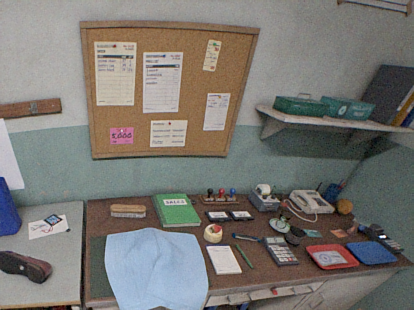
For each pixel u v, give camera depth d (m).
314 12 0.616
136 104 0.817
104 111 0.827
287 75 0.763
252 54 0.696
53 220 1.031
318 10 0.611
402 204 0.903
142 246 0.842
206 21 0.636
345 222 1.028
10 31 0.612
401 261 0.832
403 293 0.929
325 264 0.818
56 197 1.117
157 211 1.030
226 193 1.187
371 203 1.047
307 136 0.956
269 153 1.019
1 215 0.888
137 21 0.616
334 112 0.745
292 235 0.868
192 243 0.903
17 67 0.690
